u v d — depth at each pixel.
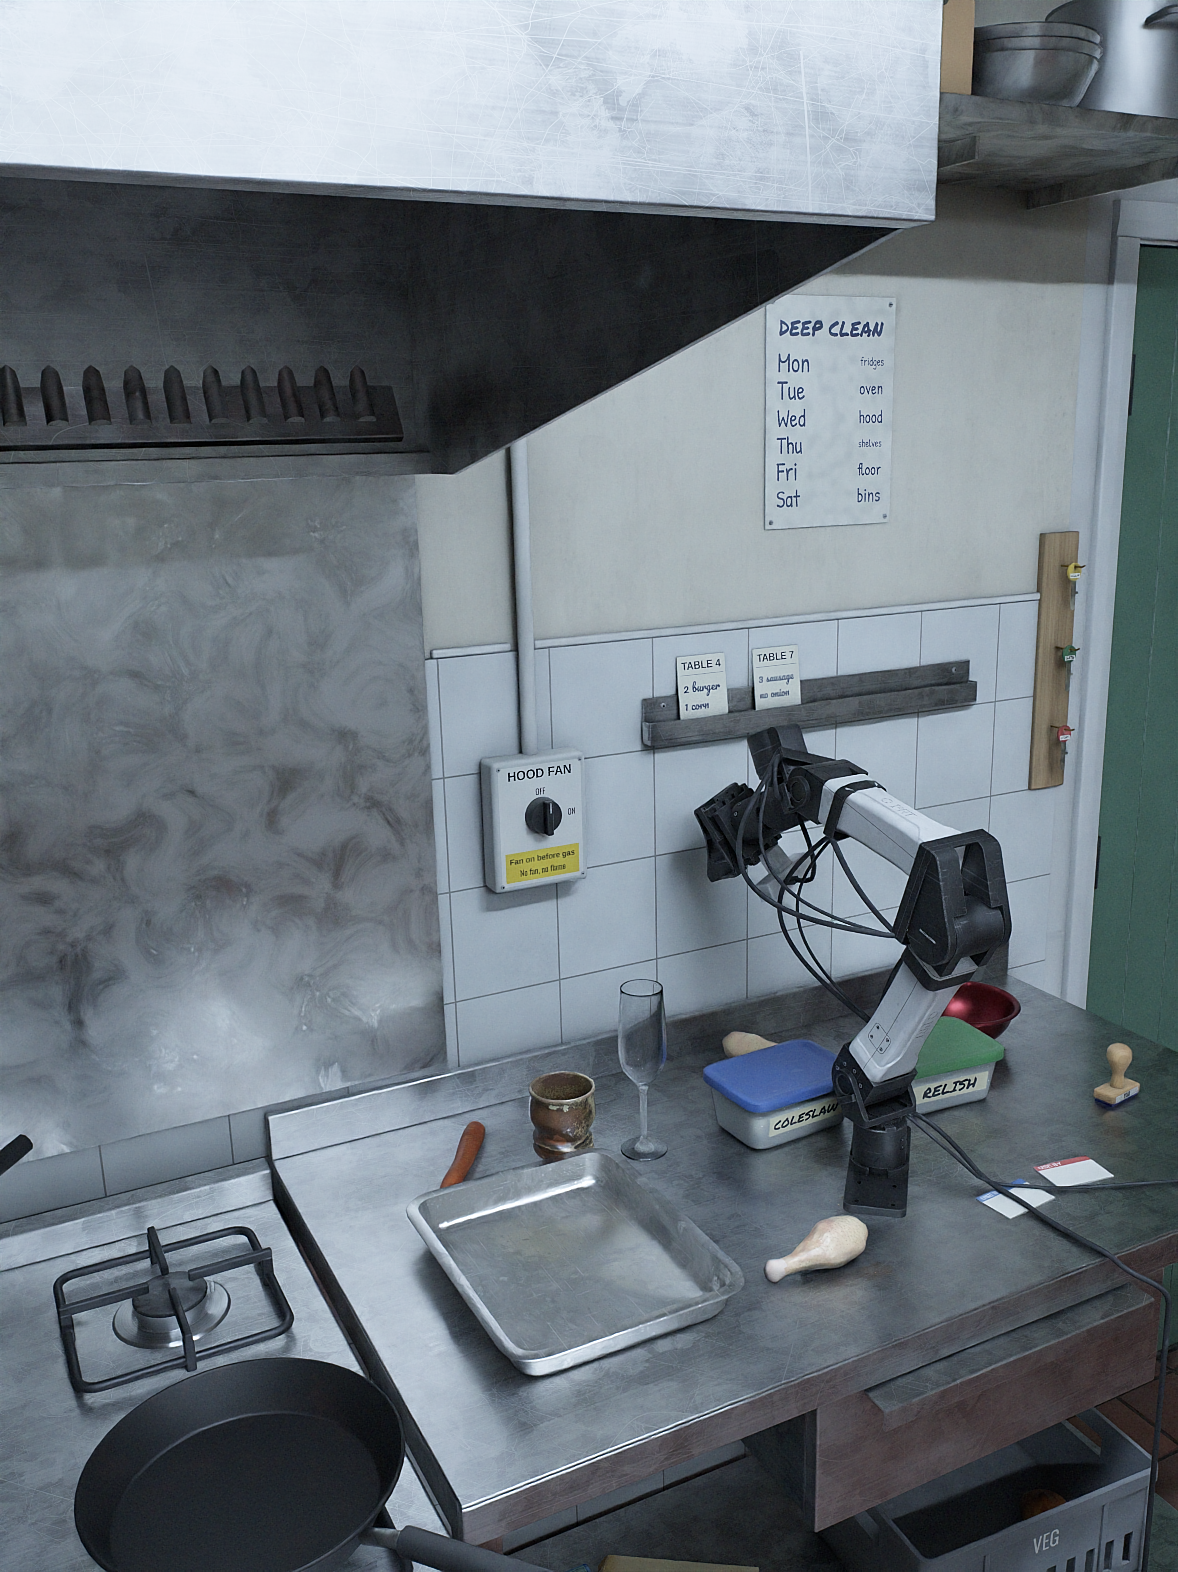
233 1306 1.428
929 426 1.918
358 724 1.616
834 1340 1.316
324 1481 1.119
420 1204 1.498
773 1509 2.024
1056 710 2.128
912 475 1.922
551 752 1.720
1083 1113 1.740
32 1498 1.172
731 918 1.935
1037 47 1.542
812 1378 1.276
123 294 1.378
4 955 1.488
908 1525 1.981
